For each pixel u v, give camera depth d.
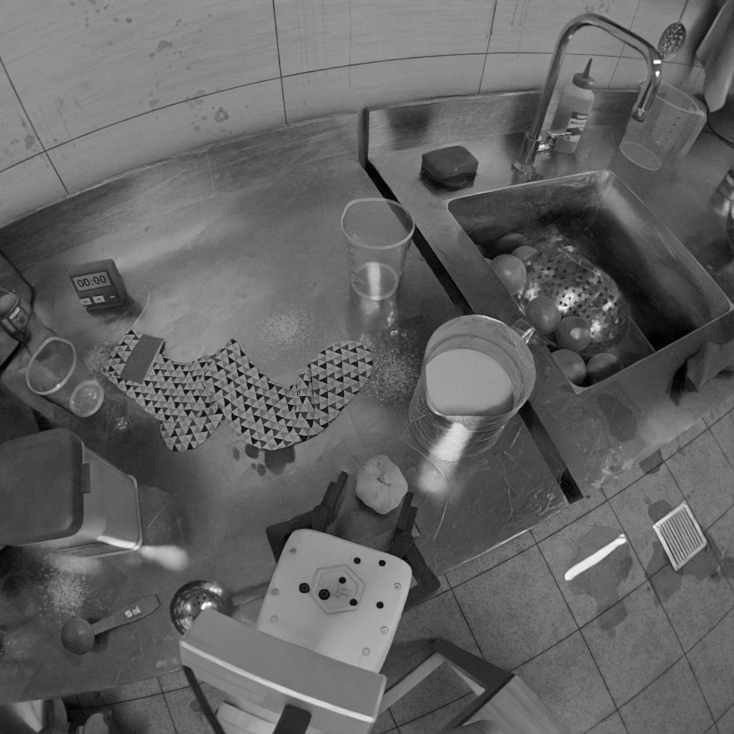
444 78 0.715
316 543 0.311
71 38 0.410
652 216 0.755
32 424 0.451
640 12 0.681
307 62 0.600
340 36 0.581
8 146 0.477
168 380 0.527
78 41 0.418
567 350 0.708
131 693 0.921
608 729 0.897
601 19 0.463
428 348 0.433
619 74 0.827
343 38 0.586
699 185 0.827
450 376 0.469
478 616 1.091
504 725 0.457
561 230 0.947
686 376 0.528
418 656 1.034
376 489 0.429
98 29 0.420
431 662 0.917
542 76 0.777
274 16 0.515
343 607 0.275
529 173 0.771
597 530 1.214
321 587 0.286
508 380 0.469
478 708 0.475
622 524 1.221
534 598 1.114
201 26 0.485
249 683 0.148
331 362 0.548
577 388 0.544
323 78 0.635
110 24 0.422
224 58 0.541
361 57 0.626
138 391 0.517
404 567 0.303
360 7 0.549
